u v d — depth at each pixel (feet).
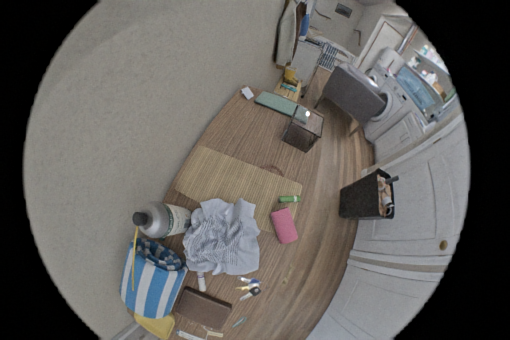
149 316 0.266
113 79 0.236
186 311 0.468
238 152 0.999
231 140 1.038
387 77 2.681
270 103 1.193
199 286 0.581
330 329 1.209
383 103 2.359
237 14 0.557
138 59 0.284
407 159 1.753
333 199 3.467
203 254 0.637
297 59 3.643
